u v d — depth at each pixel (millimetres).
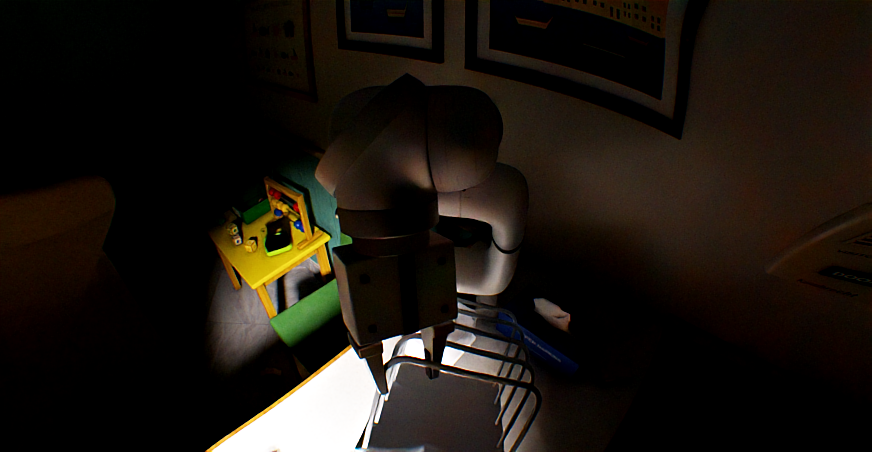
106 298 871
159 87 2569
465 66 879
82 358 841
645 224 769
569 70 722
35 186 697
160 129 2781
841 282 485
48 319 757
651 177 710
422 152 244
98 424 917
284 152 1779
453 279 307
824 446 659
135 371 985
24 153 2053
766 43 425
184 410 1218
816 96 424
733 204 561
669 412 896
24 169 853
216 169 2940
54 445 846
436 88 354
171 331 1773
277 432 609
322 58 1253
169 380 1146
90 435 910
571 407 662
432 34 890
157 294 2004
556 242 977
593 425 612
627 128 701
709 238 642
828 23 400
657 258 778
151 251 2362
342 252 290
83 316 822
